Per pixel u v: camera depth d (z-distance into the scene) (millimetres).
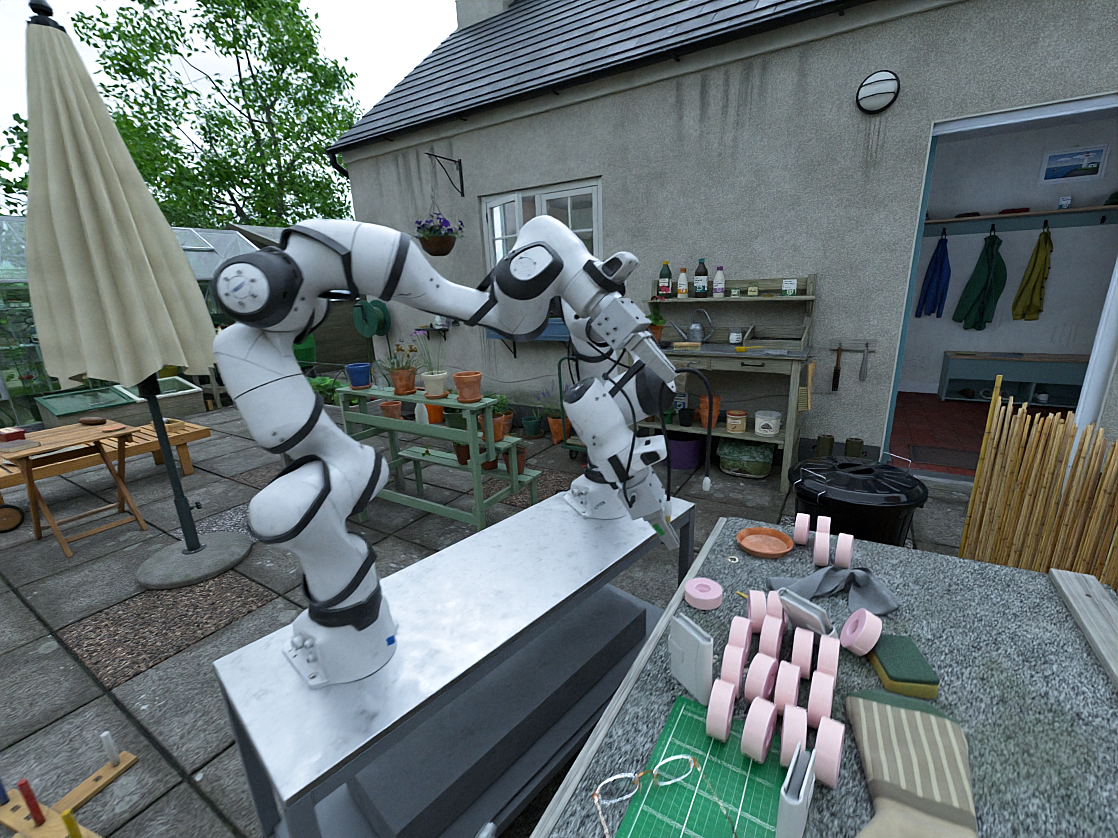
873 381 2961
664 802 567
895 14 2473
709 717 620
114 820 1242
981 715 654
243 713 786
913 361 5182
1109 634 757
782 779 588
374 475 847
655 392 845
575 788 594
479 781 1038
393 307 5035
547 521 1382
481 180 4071
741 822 543
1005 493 1503
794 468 2031
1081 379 4278
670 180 3280
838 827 533
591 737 658
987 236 4556
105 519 2968
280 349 764
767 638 743
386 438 4370
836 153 2769
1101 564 1151
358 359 8701
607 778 604
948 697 685
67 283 1861
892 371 2896
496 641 923
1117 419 2448
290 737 740
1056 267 4438
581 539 1277
